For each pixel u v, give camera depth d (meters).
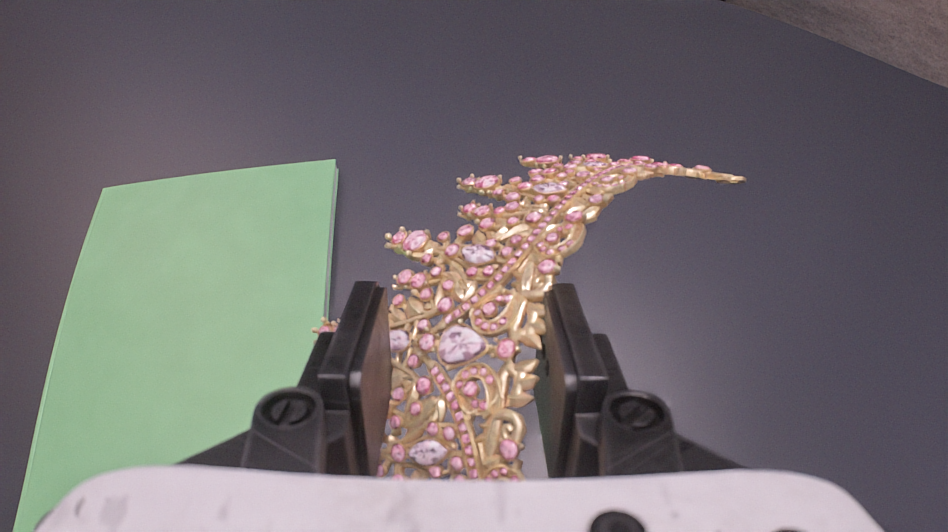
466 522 0.050
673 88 0.382
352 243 0.310
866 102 0.386
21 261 0.307
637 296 0.290
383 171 0.338
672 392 0.261
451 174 0.336
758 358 0.269
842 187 0.333
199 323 0.272
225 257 0.294
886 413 0.248
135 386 0.253
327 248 0.296
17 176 0.351
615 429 0.084
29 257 0.309
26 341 0.275
